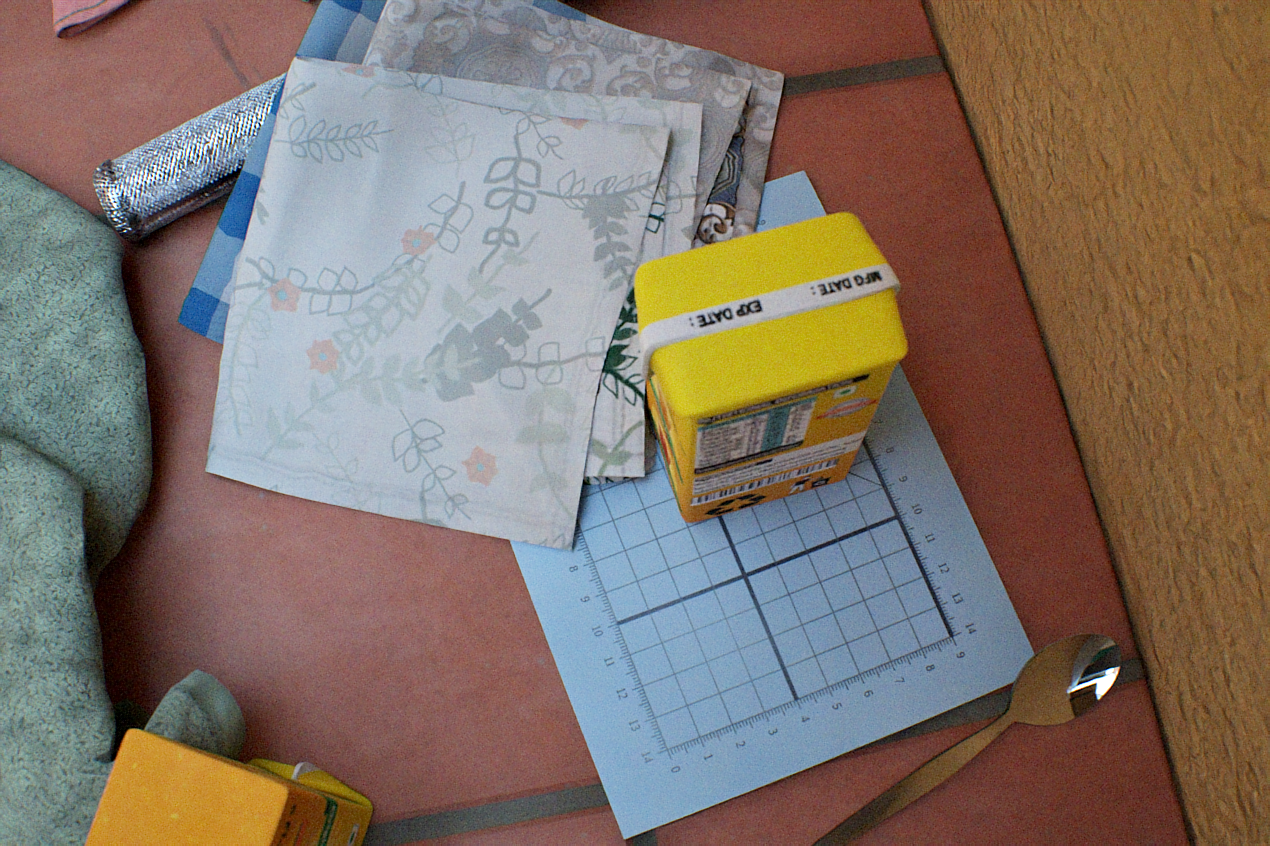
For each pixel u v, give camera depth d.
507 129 0.433
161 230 0.442
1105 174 0.359
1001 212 0.450
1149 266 0.344
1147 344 0.356
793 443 0.352
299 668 0.393
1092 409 0.405
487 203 0.429
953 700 0.387
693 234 0.430
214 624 0.397
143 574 0.402
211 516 0.409
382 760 0.384
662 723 0.385
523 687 0.392
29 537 0.350
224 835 0.277
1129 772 0.382
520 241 0.422
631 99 0.444
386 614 0.399
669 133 0.435
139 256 0.439
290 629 0.397
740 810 0.380
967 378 0.424
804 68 0.463
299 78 0.405
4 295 0.391
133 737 0.283
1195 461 0.340
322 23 0.413
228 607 0.399
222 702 0.353
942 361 0.426
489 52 0.432
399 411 0.412
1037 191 0.413
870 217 0.443
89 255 0.401
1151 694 0.396
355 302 0.418
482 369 0.410
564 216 0.426
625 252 0.421
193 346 0.428
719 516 0.406
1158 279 0.341
